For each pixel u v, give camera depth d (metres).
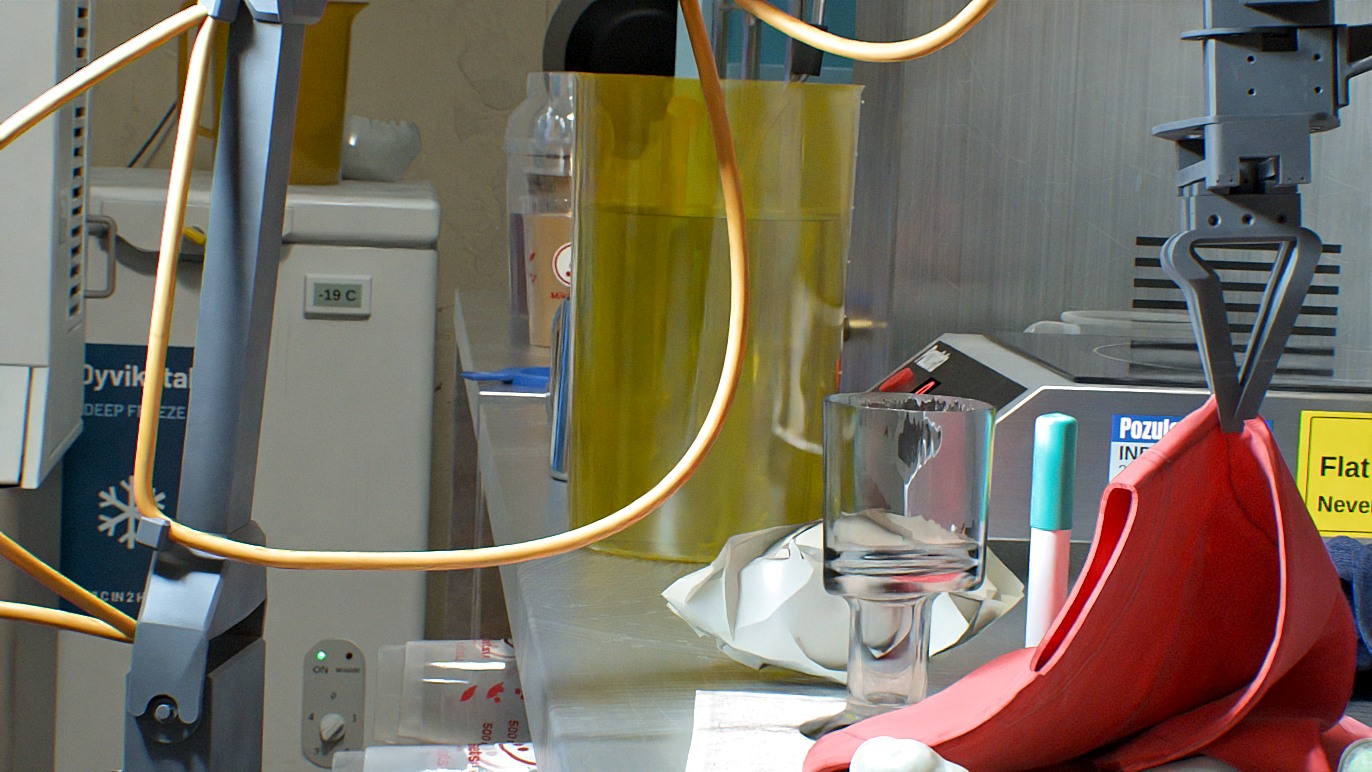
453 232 5.232
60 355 3.835
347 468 4.414
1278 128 1.194
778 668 1.514
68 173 3.852
